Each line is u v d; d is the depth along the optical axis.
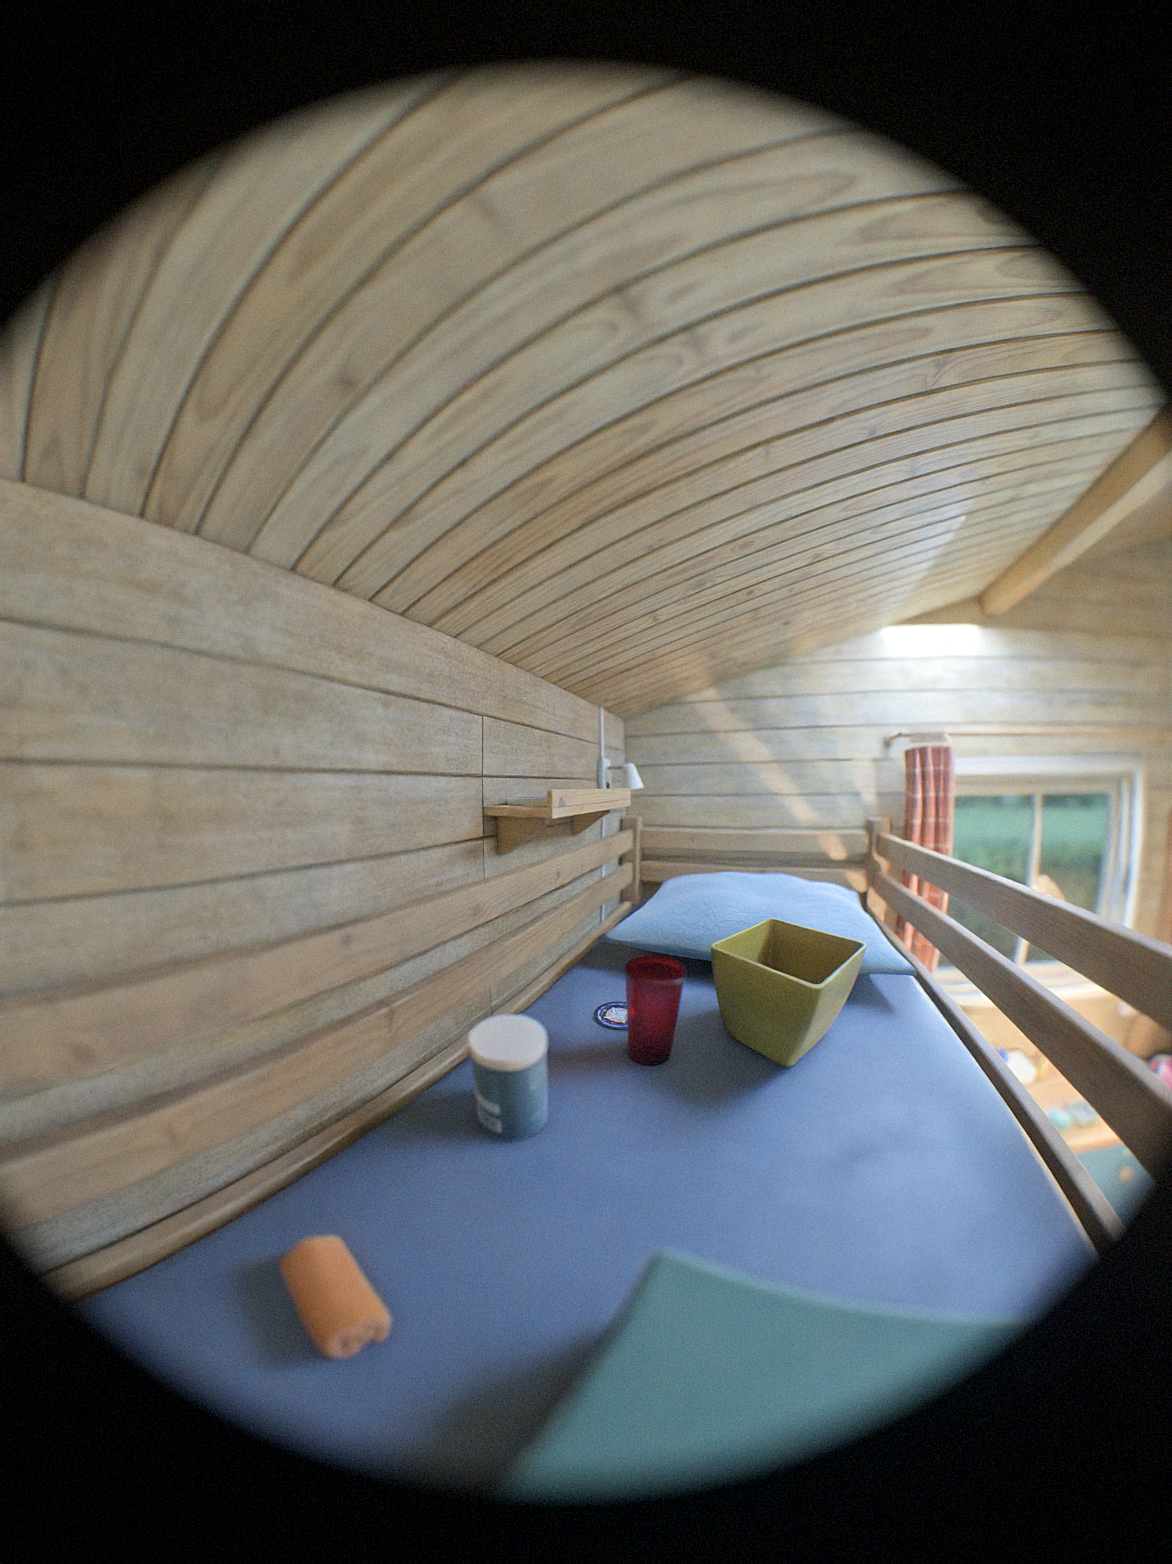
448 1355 0.094
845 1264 0.128
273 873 0.345
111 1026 0.147
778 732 1.172
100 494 0.146
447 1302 0.137
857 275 0.110
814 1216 0.185
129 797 0.215
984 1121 0.195
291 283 0.095
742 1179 0.250
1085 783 0.618
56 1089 0.106
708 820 1.288
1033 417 0.176
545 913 0.805
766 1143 0.289
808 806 1.121
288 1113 0.299
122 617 0.196
